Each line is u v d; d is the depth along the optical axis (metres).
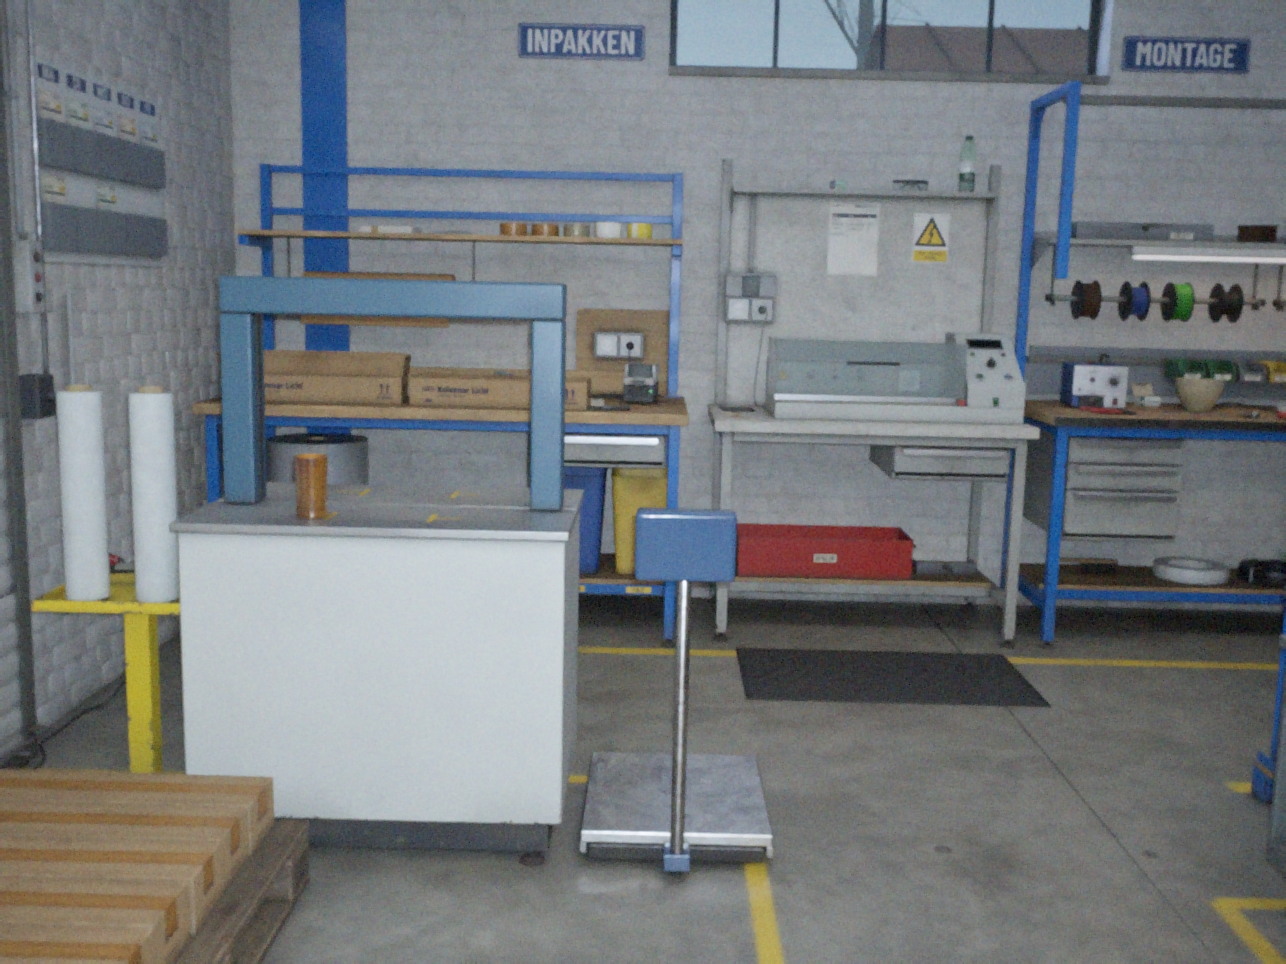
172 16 4.614
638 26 5.207
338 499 3.119
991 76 5.203
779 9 5.350
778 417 4.823
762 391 5.368
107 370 4.134
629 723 3.933
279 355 4.689
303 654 2.835
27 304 3.500
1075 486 4.807
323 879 2.861
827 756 3.692
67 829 2.498
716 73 5.211
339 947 2.570
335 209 5.261
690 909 2.762
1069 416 4.702
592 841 2.964
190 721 2.860
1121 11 5.186
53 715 3.816
